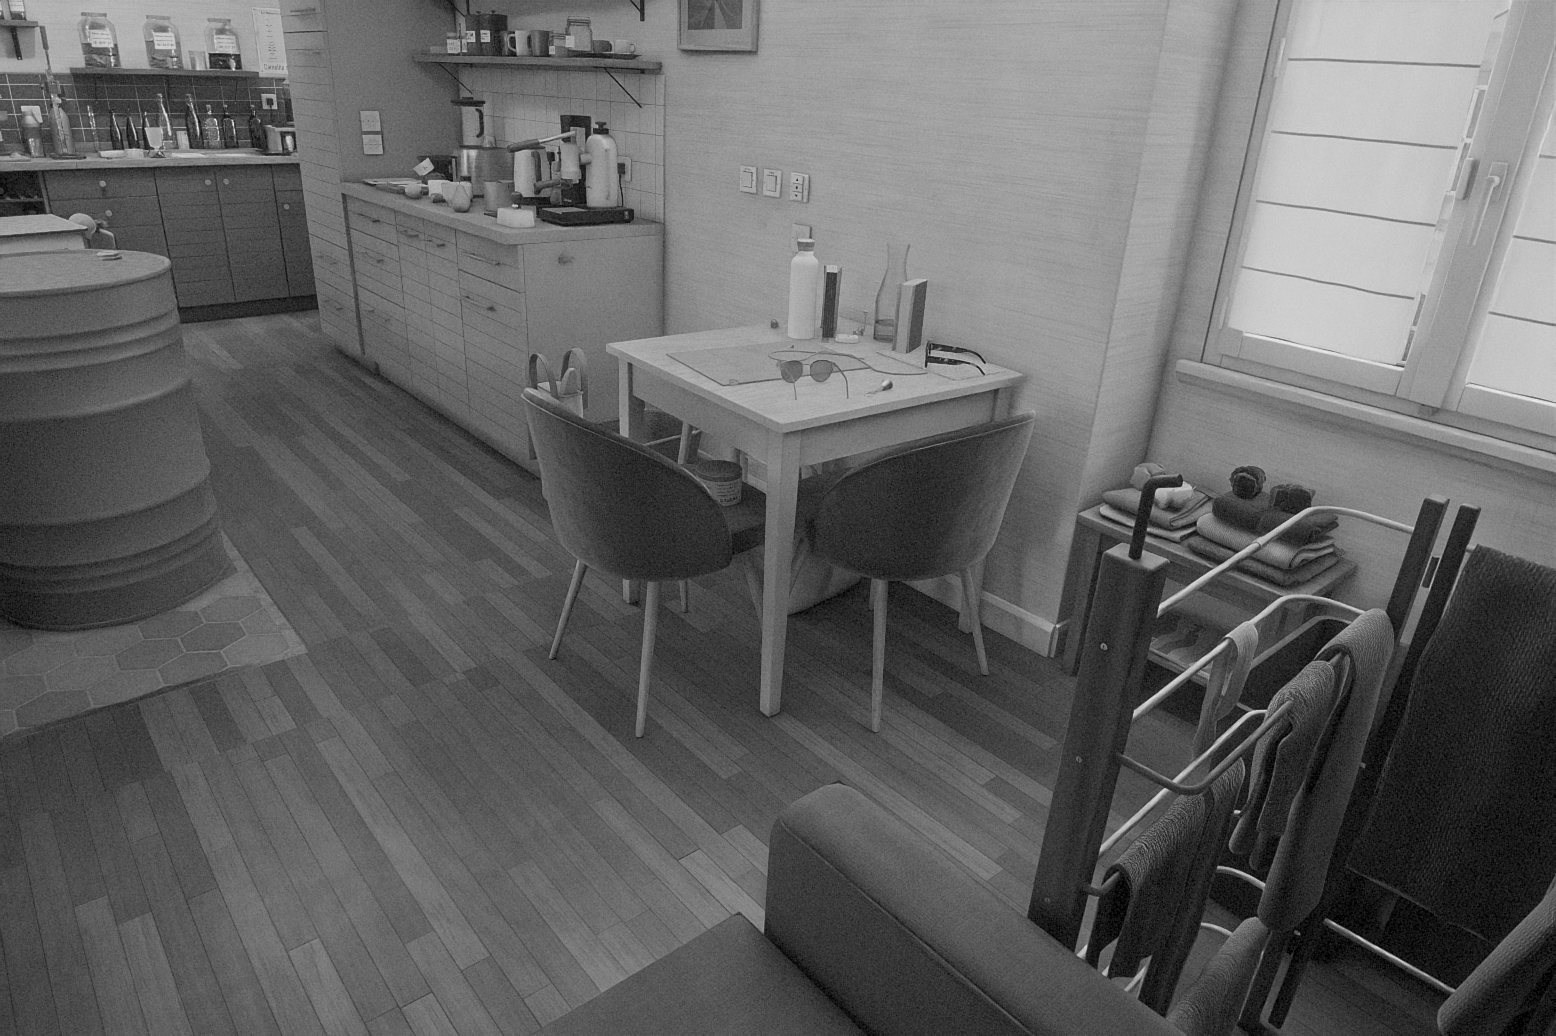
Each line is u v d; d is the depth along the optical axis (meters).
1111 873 1.089
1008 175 2.396
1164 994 1.404
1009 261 2.454
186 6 5.381
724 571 3.018
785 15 2.839
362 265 4.403
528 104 4.070
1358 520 2.240
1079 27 2.161
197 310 5.512
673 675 2.480
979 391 2.351
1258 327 2.258
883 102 2.639
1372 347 2.078
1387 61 1.933
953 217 2.554
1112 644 0.935
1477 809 1.247
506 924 1.726
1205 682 2.296
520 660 2.506
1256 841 1.379
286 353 5.007
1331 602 1.339
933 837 1.986
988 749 2.263
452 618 2.679
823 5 2.719
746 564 2.358
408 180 4.345
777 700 2.328
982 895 1.062
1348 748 1.236
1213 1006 1.305
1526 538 1.988
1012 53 2.305
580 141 3.353
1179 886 1.228
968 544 2.207
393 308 4.223
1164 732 2.356
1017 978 0.956
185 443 2.609
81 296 2.260
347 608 2.698
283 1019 1.522
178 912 1.702
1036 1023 0.917
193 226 5.304
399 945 1.669
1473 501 2.048
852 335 2.666
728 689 2.436
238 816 1.932
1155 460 2.603
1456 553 1.206
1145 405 2.523
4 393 2.252
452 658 2.498
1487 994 0.941
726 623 2.731
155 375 2.470
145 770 2.039
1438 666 1.244
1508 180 1.847
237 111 5.721
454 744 2.181
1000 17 2.306
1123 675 0.934
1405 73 1.919
